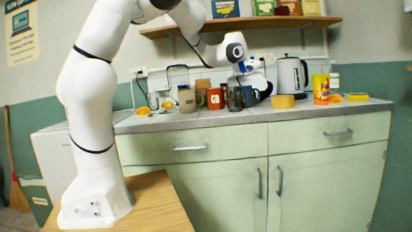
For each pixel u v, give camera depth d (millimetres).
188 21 645
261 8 1036
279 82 1018
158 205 521
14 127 1451
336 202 818
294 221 849
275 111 744
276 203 835
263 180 813
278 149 780
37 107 1393
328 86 753
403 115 649
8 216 1371
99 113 408
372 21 744
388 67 705
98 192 438
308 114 734
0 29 1260
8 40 1278
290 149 778
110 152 467
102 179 450
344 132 712
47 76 1333
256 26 1134
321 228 854
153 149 808
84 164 434
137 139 803
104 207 448
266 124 762
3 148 1513
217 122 760
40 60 1307
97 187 444
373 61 799
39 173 1181
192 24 658
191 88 1290
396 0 569
